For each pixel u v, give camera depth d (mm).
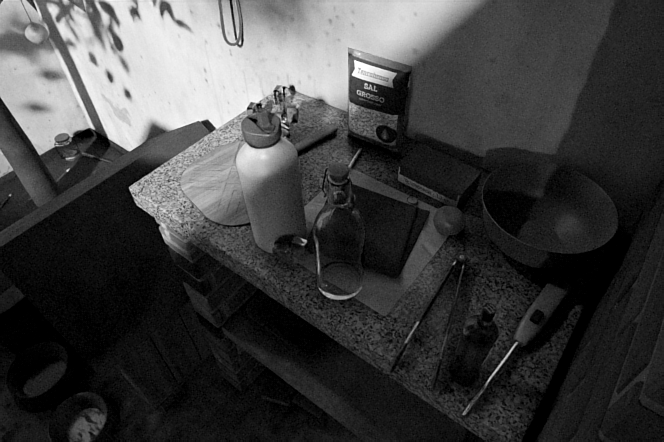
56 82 1946
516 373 617
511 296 700
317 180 888
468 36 766
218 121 1416
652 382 263
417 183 849
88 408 1446
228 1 1072
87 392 1424
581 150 762
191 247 963
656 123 666
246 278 784
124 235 1182
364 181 882
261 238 746
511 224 796
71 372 1479
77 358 1542
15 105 1853
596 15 632
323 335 1163
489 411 583
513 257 701
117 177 1226
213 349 1352
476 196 849
